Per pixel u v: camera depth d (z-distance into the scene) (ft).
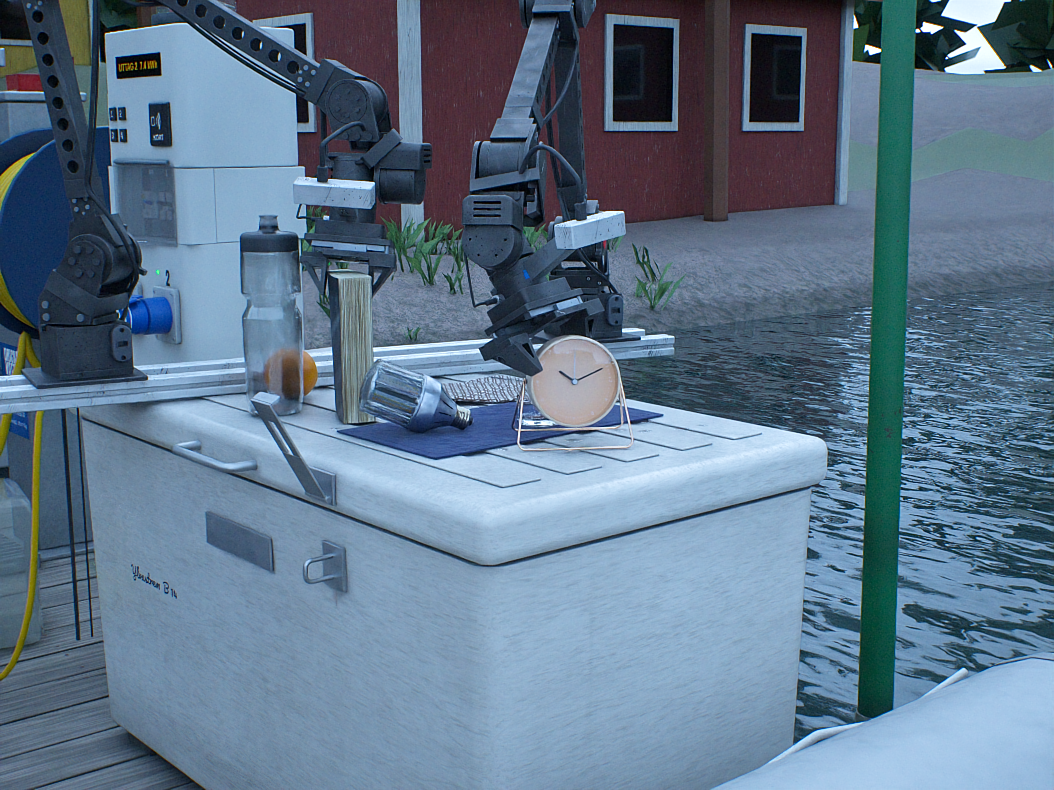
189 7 5.597
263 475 5.285
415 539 4.573
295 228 7.732
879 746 4.306
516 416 5.609
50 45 5.748
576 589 4.593
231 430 5.501
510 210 4.796
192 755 6.269
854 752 4.276
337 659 5.131
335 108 5.489
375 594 4.859
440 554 4.514
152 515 6.221
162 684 6.412
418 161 5.479
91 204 5.839
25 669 7.936
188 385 6.088
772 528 5.205
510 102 5.343
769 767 4.320
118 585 6.645
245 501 5.511
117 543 6.579
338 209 5.451
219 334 7.522
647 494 4.685
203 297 7.436
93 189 5.837
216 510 5.720
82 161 5.812
